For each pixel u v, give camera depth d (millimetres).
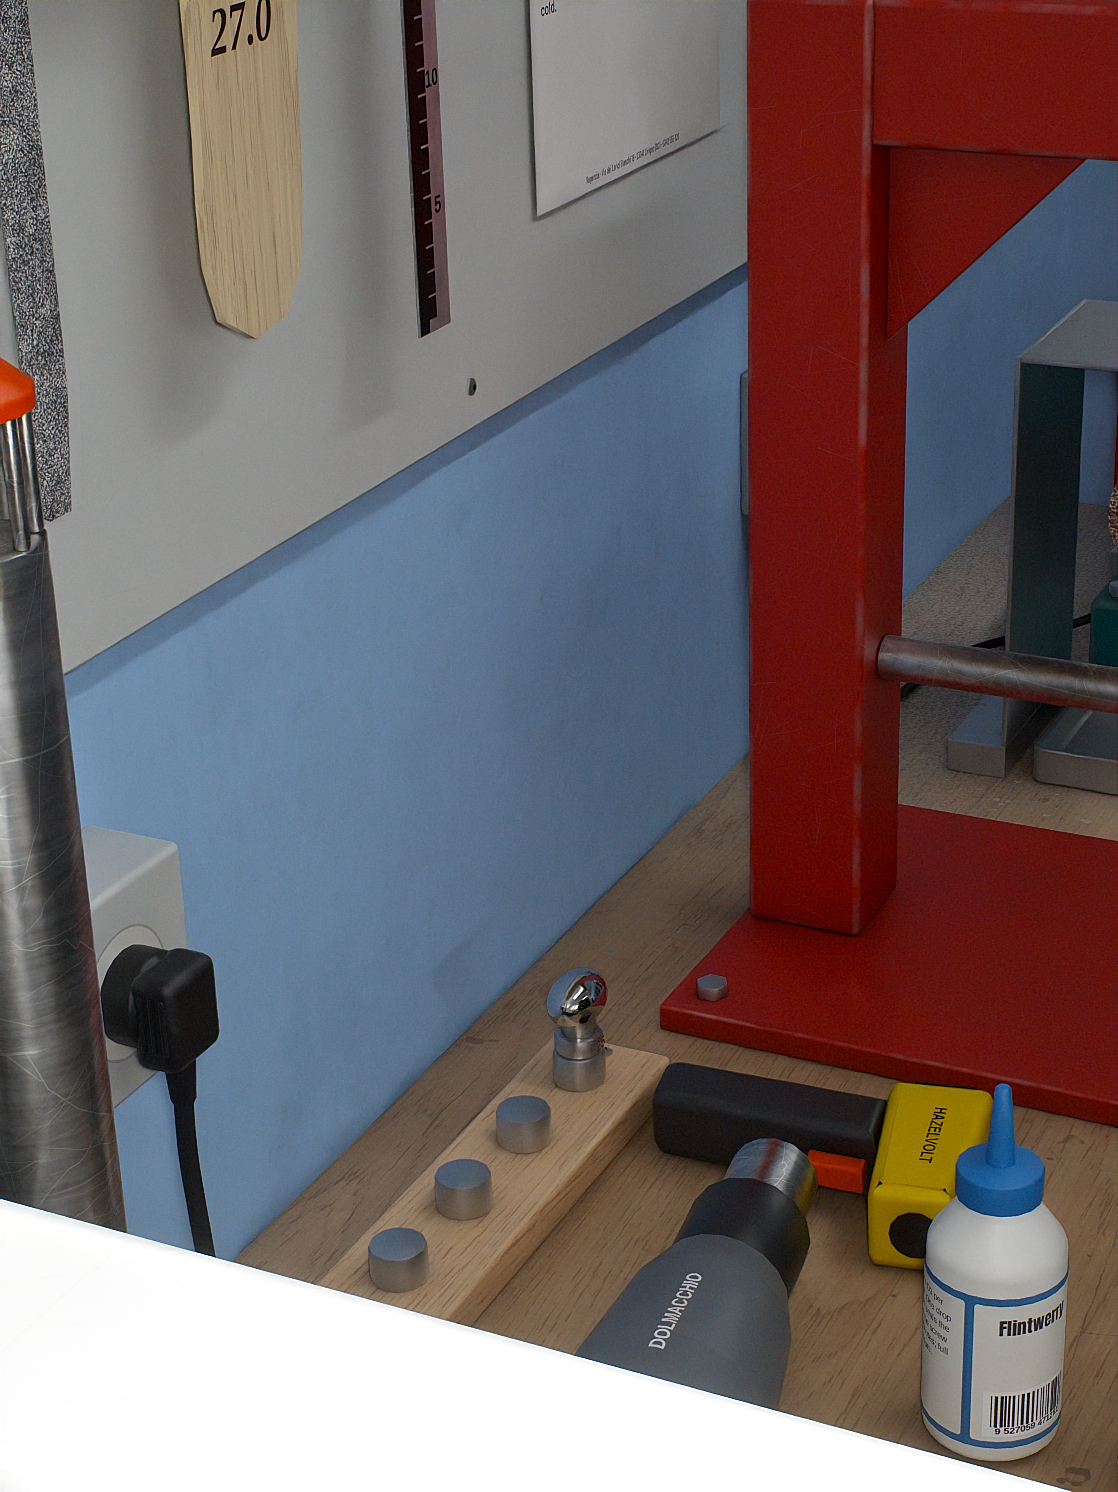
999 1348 994
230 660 1089
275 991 1163
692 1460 192
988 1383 1001
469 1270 1111
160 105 964
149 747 1046
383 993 1253
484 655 1293
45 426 882
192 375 1008
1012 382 2006
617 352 1375
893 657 1325
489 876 1335
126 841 999
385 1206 1191
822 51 1203
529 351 1255
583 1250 1156
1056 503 1582
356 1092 1244
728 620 1569
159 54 959
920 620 1804
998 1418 1007
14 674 616
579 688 1397
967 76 1183
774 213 1243
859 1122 1173
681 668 1516
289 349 1067
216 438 1030
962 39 1178
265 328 992
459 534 1251
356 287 1106
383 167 1110
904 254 1249
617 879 1481
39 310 870
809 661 1324
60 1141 664
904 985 1327
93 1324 209
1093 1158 1208
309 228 1066
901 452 1316
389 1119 1256
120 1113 1068
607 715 1434
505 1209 1150
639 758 1482
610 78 1281
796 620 1318
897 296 1258
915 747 1618
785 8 1203
